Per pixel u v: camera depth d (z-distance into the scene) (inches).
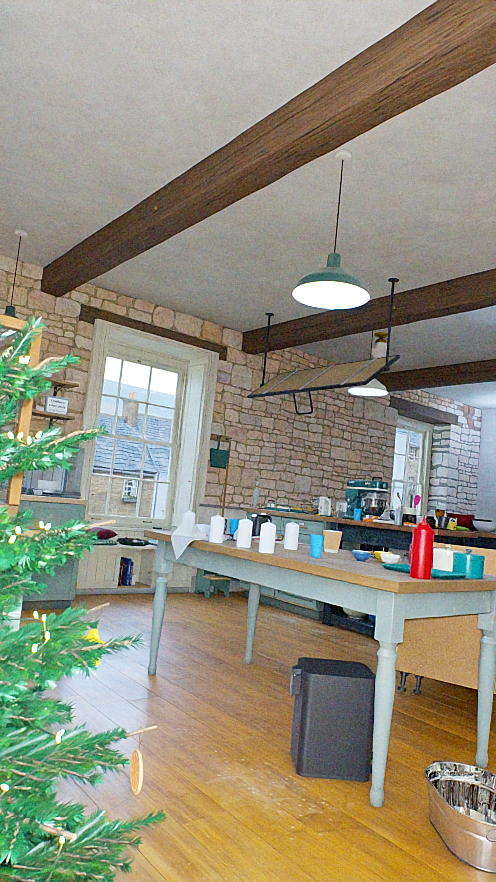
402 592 81.98
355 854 71.05
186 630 179.04
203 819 75.40
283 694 128.02
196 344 255.55
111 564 226.88
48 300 215.78
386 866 69.25
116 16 96.77
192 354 256.00
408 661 126.96
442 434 378.40
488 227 153.43
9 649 31.69
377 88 95.31
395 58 92.87
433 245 166.61
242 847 70.17
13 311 182.52
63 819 24.53
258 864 67.20
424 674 124.43
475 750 107.29
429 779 83.62
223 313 246.99
